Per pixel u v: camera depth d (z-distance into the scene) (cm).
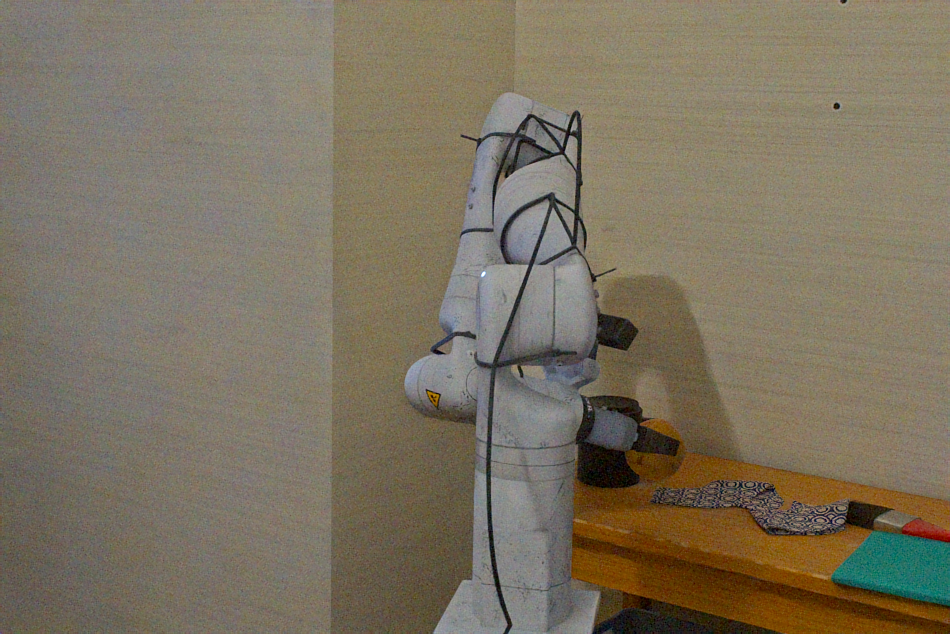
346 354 188.2
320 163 182.6
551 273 122.3
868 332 186.0
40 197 217.0
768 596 159.0
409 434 202.0
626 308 207.1
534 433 122.1
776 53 188.5
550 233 132.9
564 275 122.1
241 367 196.0
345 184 183.9
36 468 226.3
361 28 182.9
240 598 202.1
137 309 207.2
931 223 179.3
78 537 222.2
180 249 200.1
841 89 183.9
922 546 157.9
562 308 120.4
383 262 192.4
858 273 185.8
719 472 191.1
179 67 195.6
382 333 194.1
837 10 182.9
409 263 197.2
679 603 165.9
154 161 201.0
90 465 218.2
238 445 198.3
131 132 203.0
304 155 184.1
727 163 194.7
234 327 195.8
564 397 158.2
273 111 186.3
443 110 199.6
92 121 207.7
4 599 236.1
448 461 210.9
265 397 194.0
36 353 222.5
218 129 192.7
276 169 187.3
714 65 194.0
